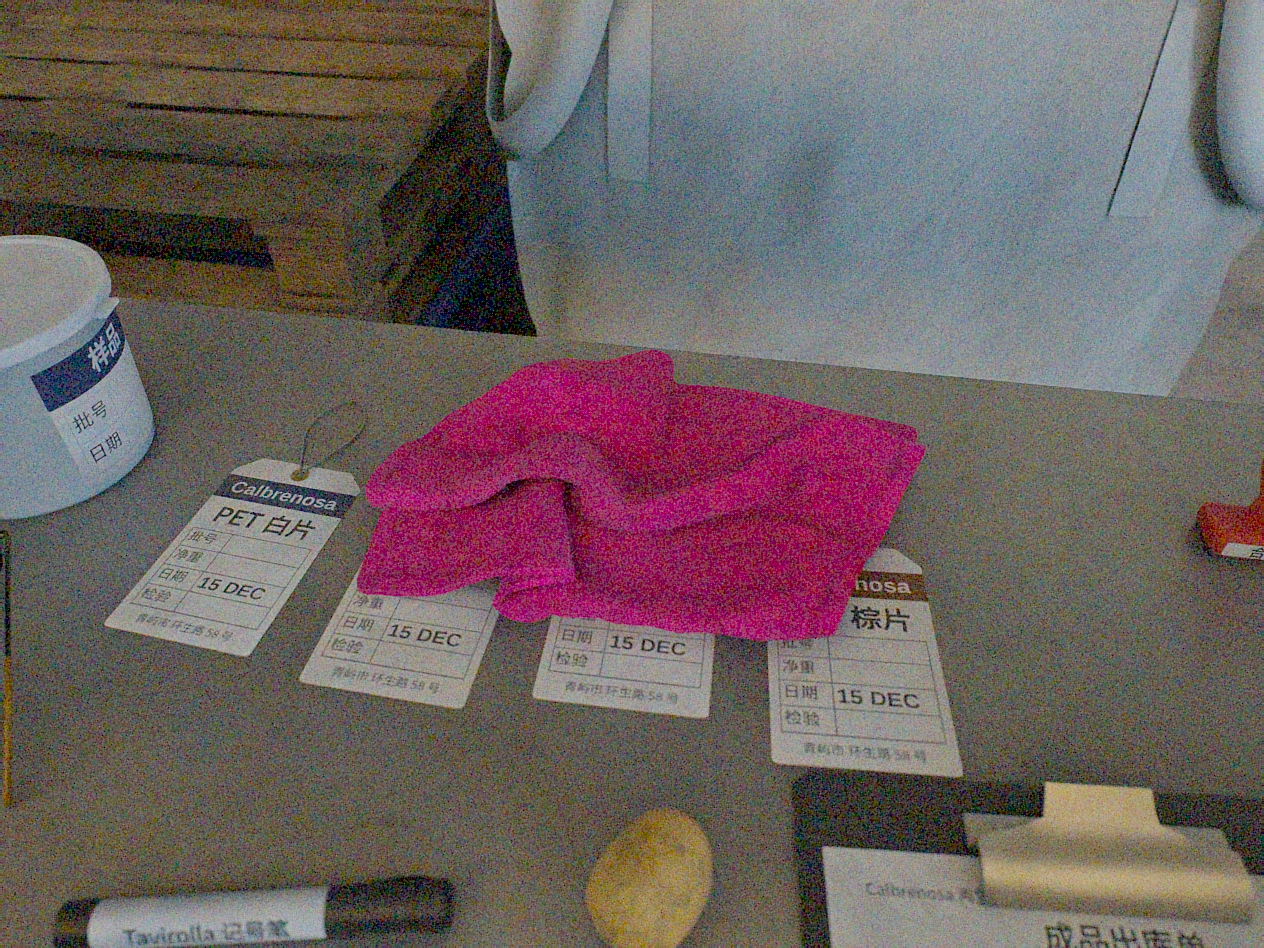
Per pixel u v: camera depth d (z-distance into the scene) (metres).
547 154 1.098
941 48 0.922
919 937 0.329
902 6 0.910
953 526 0.488
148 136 1.251
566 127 1.069
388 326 0.637
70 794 0.377
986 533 0.484
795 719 0.400
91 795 0.377
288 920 0.324
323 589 0.459
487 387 0.583
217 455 0.536
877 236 1.062
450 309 1.471
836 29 0.928
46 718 0.404
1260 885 0.342
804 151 1.022
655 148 1.049
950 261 1.077
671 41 0.971
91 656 0.429
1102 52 0.913
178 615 0.446
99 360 0.480
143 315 0.651
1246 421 0.551
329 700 0.410
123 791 0.378
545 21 1.008
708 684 0.414
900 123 0.975
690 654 0.426
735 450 0.516
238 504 0.504
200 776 0.383
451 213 1.595
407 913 0.325
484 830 0.364
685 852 0.311
